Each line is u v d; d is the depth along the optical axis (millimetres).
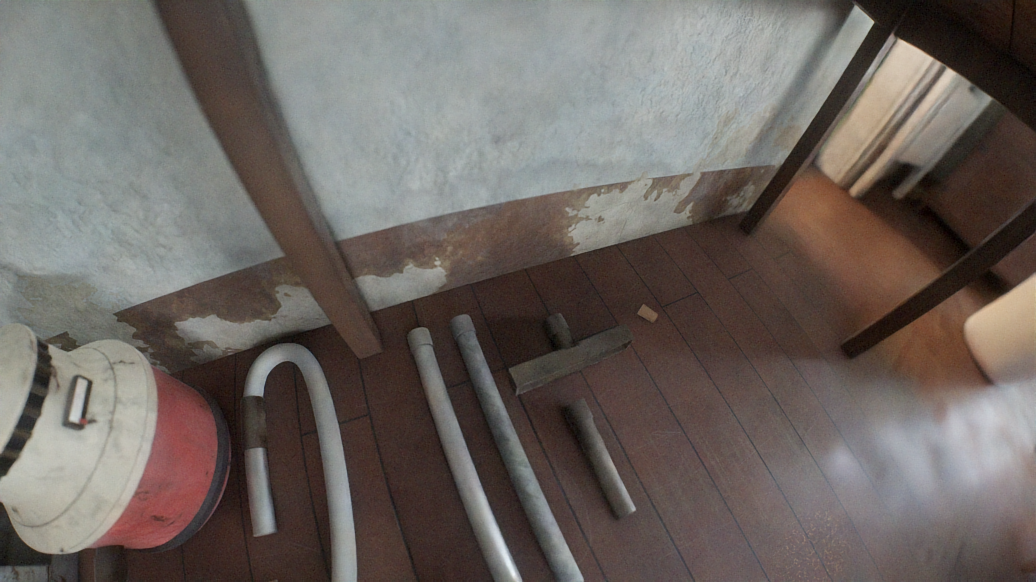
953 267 432
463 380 555
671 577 402
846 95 535
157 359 414
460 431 482
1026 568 319
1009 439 582
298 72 257
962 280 419
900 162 1575
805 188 1224
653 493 479
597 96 439
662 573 405
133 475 217
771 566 411
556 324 595
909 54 832
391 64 296
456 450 454
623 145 541
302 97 277
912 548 412
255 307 456
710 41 418
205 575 298
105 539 188
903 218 1350
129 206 243
